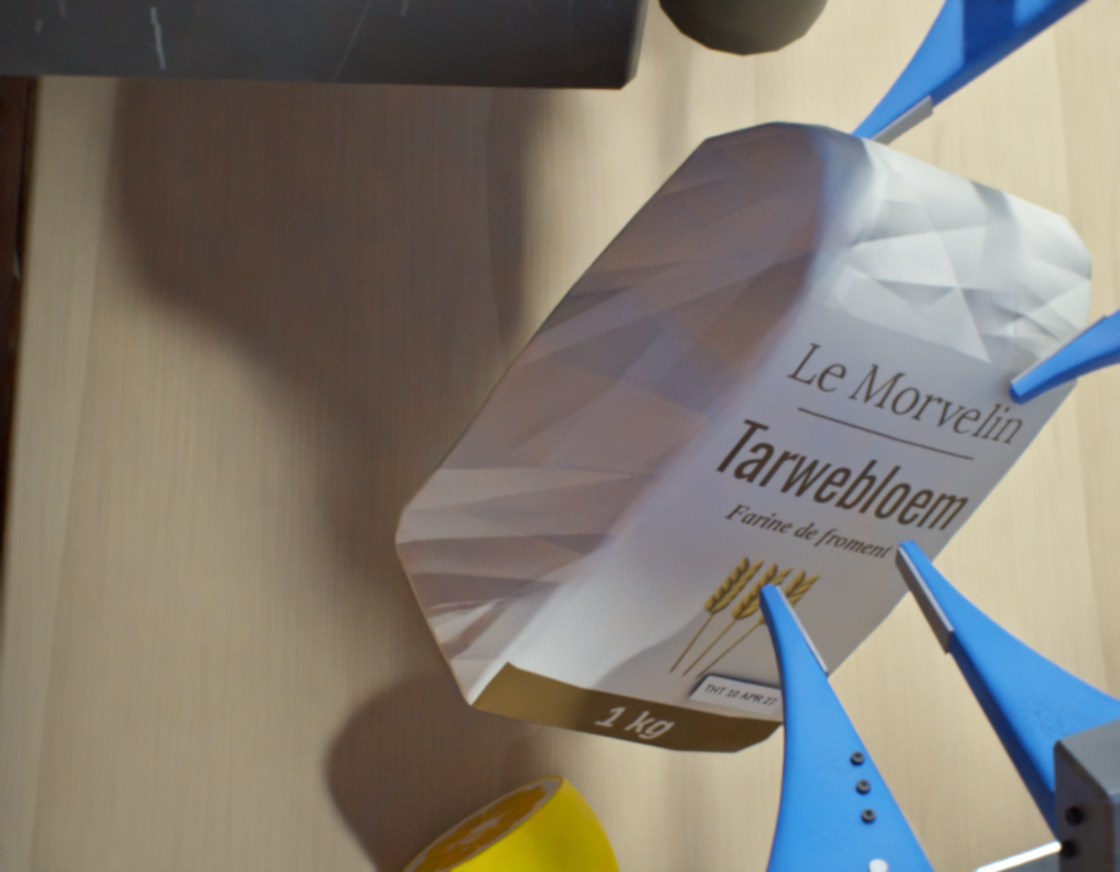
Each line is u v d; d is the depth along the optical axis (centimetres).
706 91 108.4
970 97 109.0
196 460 101.4
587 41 75.3
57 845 95.7
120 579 99.5
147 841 95.9
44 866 95.4
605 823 97.1
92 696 97.8
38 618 98.7
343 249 104.9
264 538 100.4
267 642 98.9
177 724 97.6
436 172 106.4
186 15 74.1
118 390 102.2
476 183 106.3
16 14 74.0
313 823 96.5
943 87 80.1
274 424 102.1
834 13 110.1
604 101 108.0
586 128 107.5
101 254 104.3
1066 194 107.6
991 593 101.2
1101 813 60.9
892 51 109.6
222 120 106.7
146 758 97.0
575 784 97.6
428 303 104.3
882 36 109.8
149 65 76.1
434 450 102.0
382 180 106.1
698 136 107.7
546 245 105.5
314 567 100.1
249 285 104.1
